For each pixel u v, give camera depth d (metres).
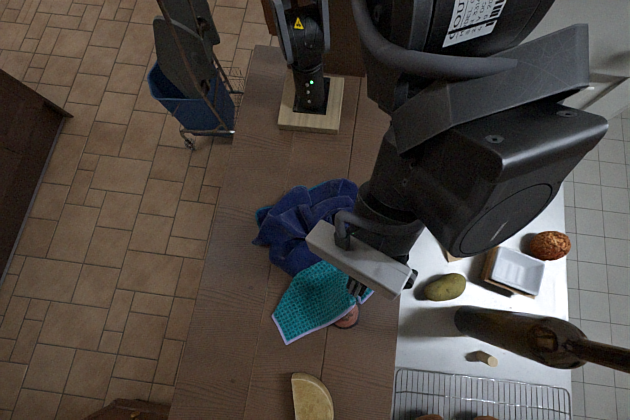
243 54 1.641
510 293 0.498
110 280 1.363
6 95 1.245
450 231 0.105
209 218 1.430
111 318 1.325
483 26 0.084
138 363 1.284
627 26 0.501
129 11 1.704
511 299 0.495
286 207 0.426
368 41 0.091
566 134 0.074
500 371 0.470
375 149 0.468
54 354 1.291
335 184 0.431
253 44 1.656
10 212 1.354
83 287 1.356
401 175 0.142
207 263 0.427
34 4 1.713
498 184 0.080
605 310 1.340
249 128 0.475
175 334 1.311
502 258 0.487
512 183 0.082
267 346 0.402
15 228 1.383
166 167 1.489
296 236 0.407
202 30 0.953
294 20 0.316
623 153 1.514
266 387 0.391
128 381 1.268
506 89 0.082
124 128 1.537
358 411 0.385
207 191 1.461
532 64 0.079
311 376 0.383
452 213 0.102
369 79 0.119
